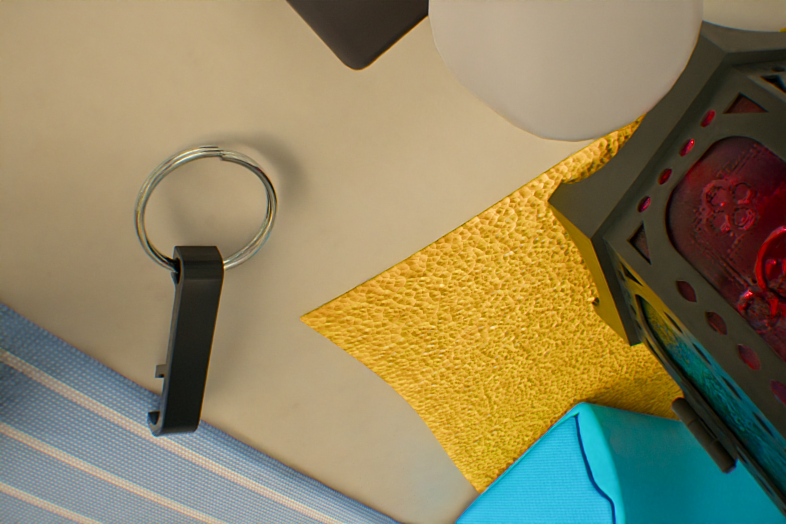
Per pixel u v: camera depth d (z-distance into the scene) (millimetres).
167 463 207
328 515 257
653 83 82
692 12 79
